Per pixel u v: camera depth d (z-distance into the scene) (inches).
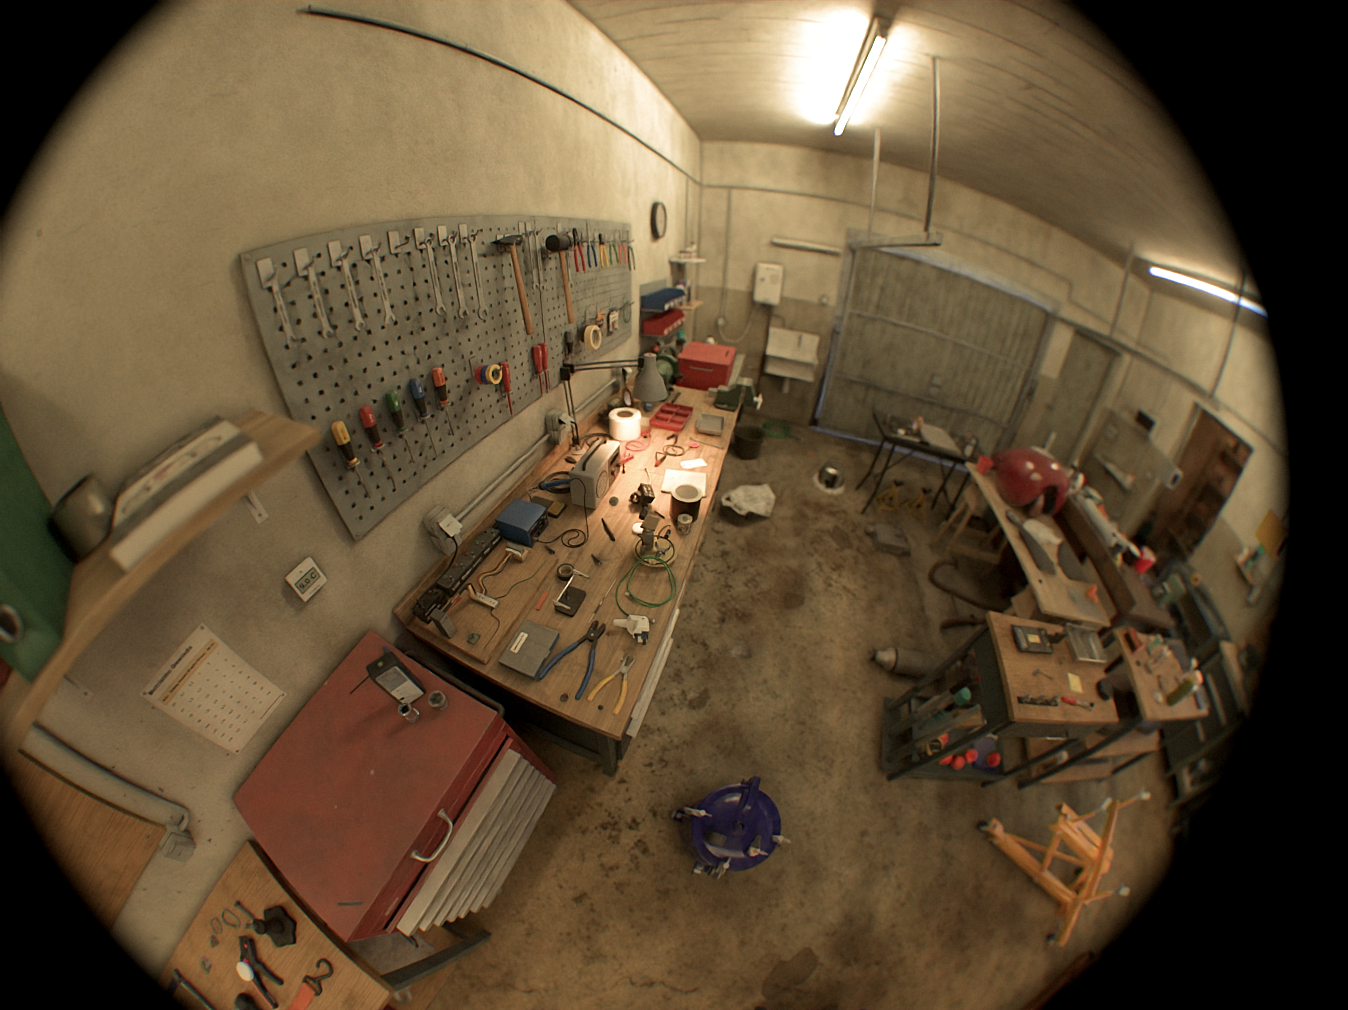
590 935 29.28
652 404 81.17
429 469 36.36
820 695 59.73
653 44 36.54
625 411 69.19
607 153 49.43
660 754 54.00
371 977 8.55
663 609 38.94
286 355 19.14
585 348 62.28
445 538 38.70
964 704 45.76
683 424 70.72
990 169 44.49
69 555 5.23
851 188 86.23
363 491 28.94
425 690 26.81
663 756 53.68
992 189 55.56
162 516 7.68
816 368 132.13
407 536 35.81
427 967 14.07
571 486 51.29
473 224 31.26
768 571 86.48
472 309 35.72
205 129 6.34
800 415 146.61
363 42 11.01
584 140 42.53
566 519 51.05
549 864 38.66
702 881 35.83
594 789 49.24
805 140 77.54
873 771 45.48
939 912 20.09
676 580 42.13
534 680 32.36
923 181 71.81
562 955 26.30
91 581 5.25
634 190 63.04
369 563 31.42
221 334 14.29
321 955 8.48
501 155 30.69
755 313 130.04
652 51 39.16
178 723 12.10
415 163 22.43
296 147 12.84
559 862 39.02
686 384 91.00
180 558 14.01
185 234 9.19
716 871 28.96
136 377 9.45
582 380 65.51
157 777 8.70
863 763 47.18
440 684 27.74
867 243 75.46
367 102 15.19
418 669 28.70
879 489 111.93
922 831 33.60
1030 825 23.83
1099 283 48.58
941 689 54.69
